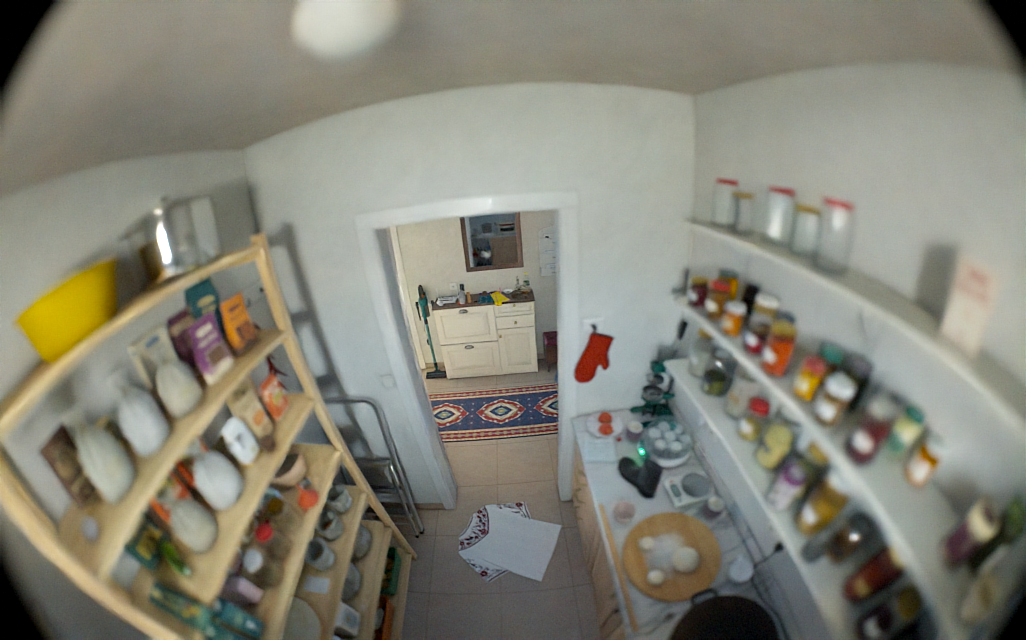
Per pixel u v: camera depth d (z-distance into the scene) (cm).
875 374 49.3
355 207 124.5
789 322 75.3
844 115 43.5
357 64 62.3
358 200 123.3
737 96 82.8
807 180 65.1
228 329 79.8
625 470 138.9
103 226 38.2
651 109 112.5
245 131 82.0
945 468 23.1
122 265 48.4
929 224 28.9
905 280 38.6
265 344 90.2
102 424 33.1
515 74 94.9
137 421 38.0
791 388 64.9
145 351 52.2
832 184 56.1
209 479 58.2
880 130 34.4
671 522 113.3
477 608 150.9
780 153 72.7
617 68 86.6
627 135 118.1
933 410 30.0
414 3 39.0
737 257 101.3
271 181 113.2
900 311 33.3
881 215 42.5
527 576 170.5
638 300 153.5
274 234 124.8
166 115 37.2
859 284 45.5
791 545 51.9
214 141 75.4
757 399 86.2
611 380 174.6
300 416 103.0
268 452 85.3
